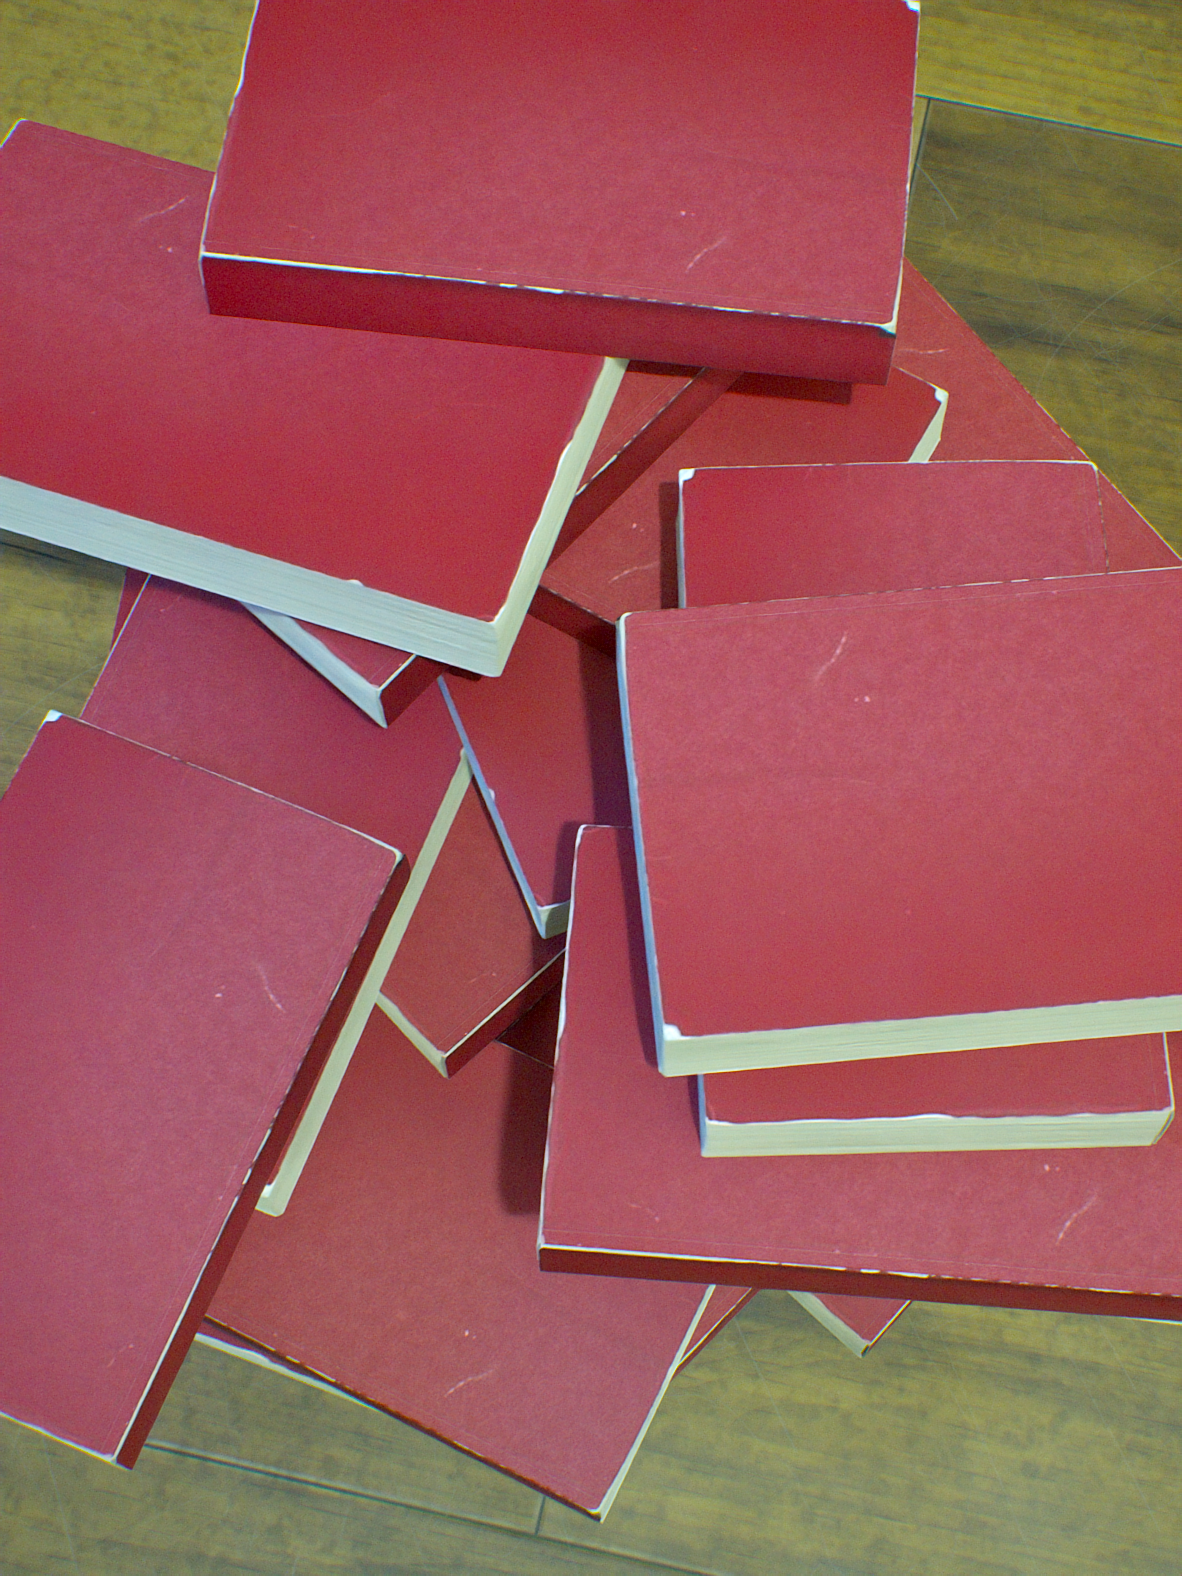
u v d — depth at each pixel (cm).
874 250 63.6
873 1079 58.2
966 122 97.9
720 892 57.3
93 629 90.3
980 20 99.5
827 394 70.6
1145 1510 80.4
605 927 62.4
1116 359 94.5
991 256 95.9
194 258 65.9
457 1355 71.5
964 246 96.0
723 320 63.0
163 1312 64.5
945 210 96.6
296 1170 70.4
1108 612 60.4
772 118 65.4
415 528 62.3
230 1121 66.2
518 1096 74.1
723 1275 60.1
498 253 63.2
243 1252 72.5
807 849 57.8
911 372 76.7
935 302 77.6
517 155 64.6
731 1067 58.1
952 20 99.5
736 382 70.8
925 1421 81.3
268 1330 71.8
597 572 68.8
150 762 69.6
